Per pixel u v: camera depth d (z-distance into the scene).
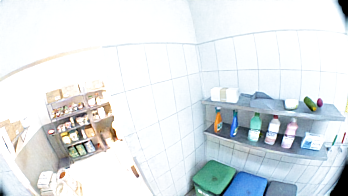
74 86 2.087
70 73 2.274
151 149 0.834
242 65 0.817
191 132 1.135
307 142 0.279
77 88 2.140
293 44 0.401
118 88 0.663
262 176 0.717
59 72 2.060
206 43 1.040
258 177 0.686
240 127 0.917
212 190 0.783
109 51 0.608
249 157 0.877
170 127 0.945
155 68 0.821
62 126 1.882
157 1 0.780
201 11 0.947
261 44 0.628
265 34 0.571
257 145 0.614
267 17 0.499
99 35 0.554
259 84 0.730
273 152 0.475
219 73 1.024
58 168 1.476
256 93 0.745
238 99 0.826
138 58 0.733
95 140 2.747
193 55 1.083
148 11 0.741
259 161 0.772
